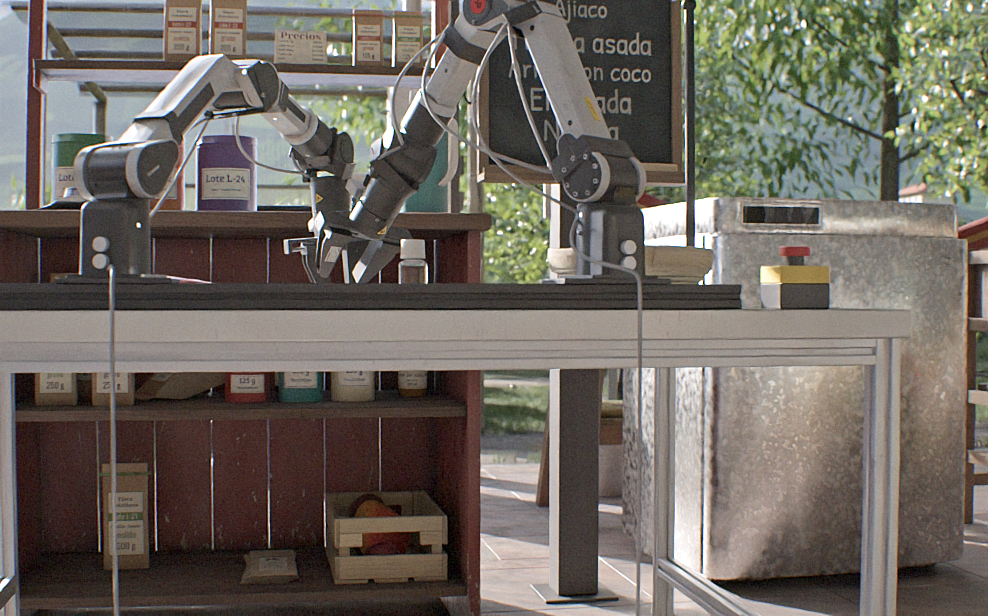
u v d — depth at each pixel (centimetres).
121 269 140.2
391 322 144.5
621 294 150.8
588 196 151.4
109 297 140.8
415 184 178.6
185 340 140.6
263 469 304.5
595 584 305.6
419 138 173.3
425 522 270.4
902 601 296.9
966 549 356.4
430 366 146.3
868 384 157.9
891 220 318.5
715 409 308.4
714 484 308.6
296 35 297.4
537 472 522.6
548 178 292.6
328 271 185.1
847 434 311.8
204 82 156.8
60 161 279.8
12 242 260.5
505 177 290.7
